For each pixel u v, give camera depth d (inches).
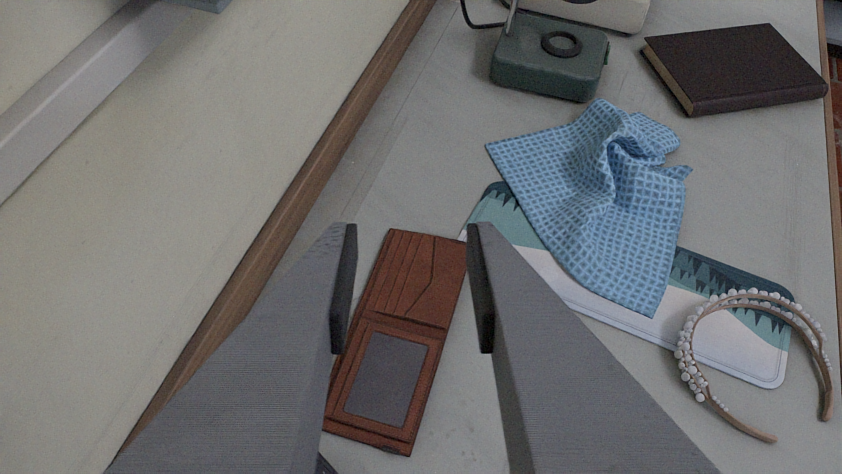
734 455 21.63
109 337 17.13
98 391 17.33
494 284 4.09
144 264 17.74
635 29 35.30
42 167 13.20
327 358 3.84
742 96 31.70
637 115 31.65
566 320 3.70
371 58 31.02
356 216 27.37
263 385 3.14
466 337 24.02
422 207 27.81
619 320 24.59
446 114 31.50
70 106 12.61
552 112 31.88
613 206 28.08
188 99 17.50
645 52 34.74
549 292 4.00
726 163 30.17
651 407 3.00
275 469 2.64
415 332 23.59
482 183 28.80
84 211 14.80
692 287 25.65
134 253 17.14
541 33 32.96
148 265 17.94
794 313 25.19
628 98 32.76
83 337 16.07
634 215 27.73
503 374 3.56
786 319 24.62
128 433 19.43
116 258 16.45
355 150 29.76
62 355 15.48
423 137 30.45
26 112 11.81
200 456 2.70
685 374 23.00
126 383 18.55
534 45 32.31
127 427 19.28
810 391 23.16
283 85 22.80
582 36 32.94
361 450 21.29
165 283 19.06
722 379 23.34
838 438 22.11
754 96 31.82
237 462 2.67
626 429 2.87
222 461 2.68
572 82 31.27
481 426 21.95
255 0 19.33
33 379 14.73
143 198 16.83
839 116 81.05
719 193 28.97
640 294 25.23
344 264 4.42
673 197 27.11
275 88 22.27
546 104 32.23
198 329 21.60
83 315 15.83
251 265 23.29
